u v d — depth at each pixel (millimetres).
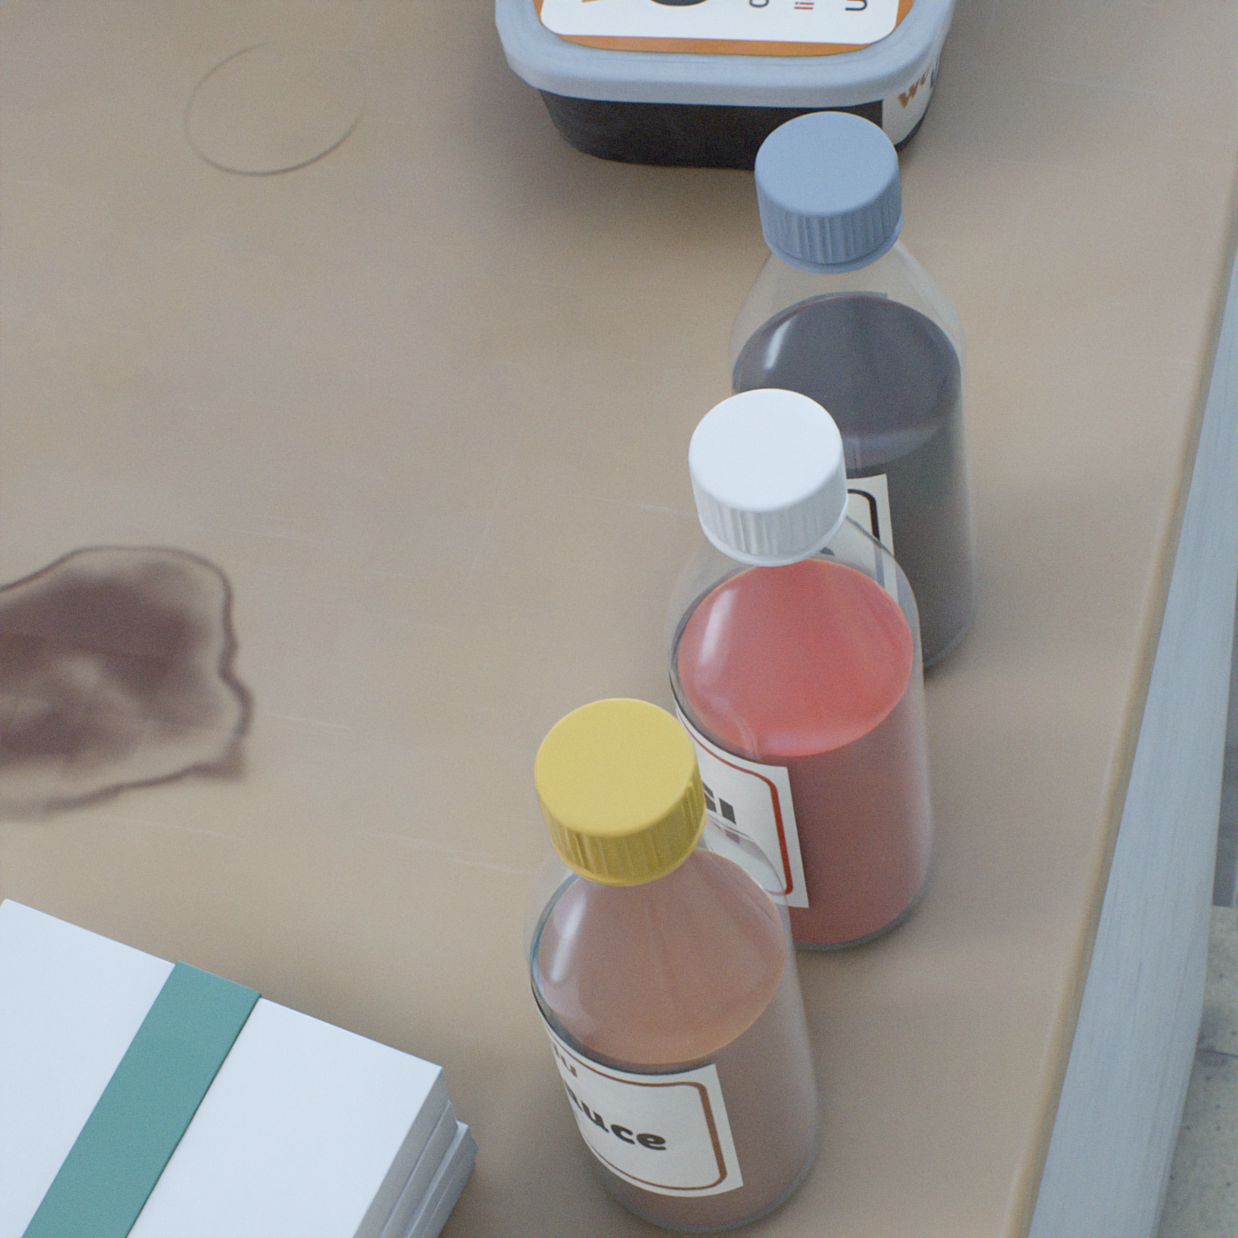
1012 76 861
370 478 814
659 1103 626
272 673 785
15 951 694
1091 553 774
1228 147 839
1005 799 740
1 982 690
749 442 599
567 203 856
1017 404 801
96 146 892
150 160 886
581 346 828
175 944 747
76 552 814
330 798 764
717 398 813
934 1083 704
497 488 807
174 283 859
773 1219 691
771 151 638
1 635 801
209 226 869
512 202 859
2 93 909
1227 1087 1662
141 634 796
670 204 851
